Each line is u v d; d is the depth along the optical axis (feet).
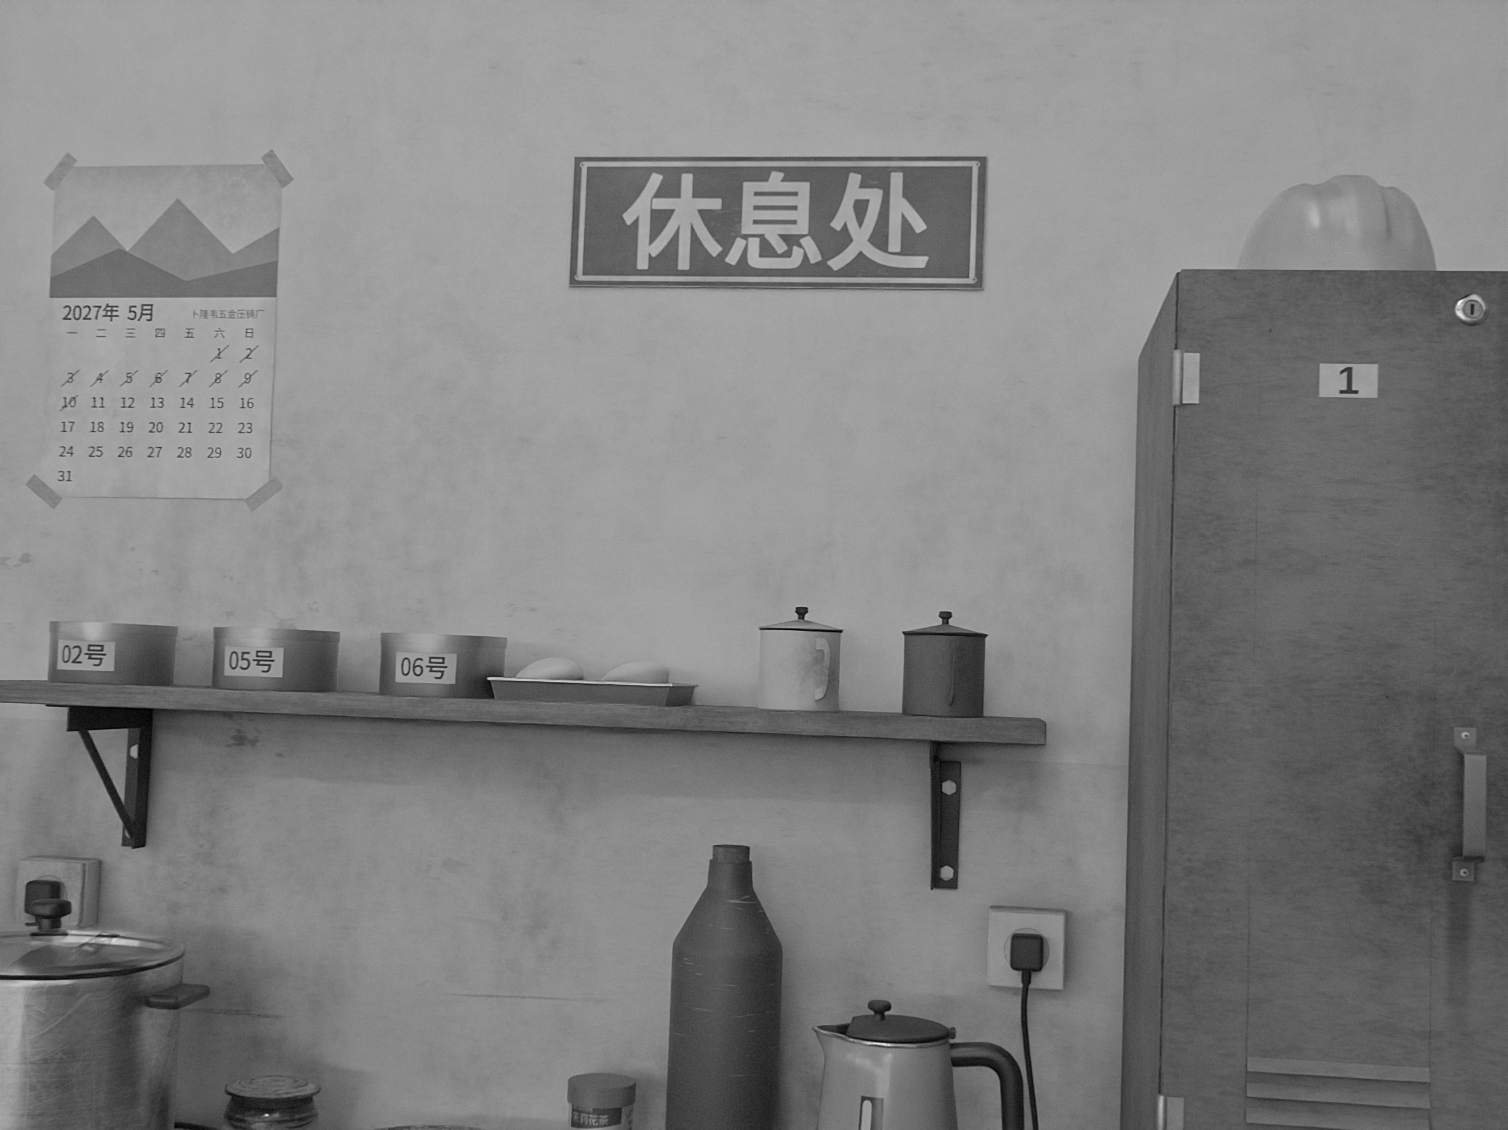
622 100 7.094
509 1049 6.896
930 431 6.849
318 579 7.122
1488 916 5.033
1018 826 6.706
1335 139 6.727
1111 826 6.662
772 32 7.035
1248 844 5.130
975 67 6.921
